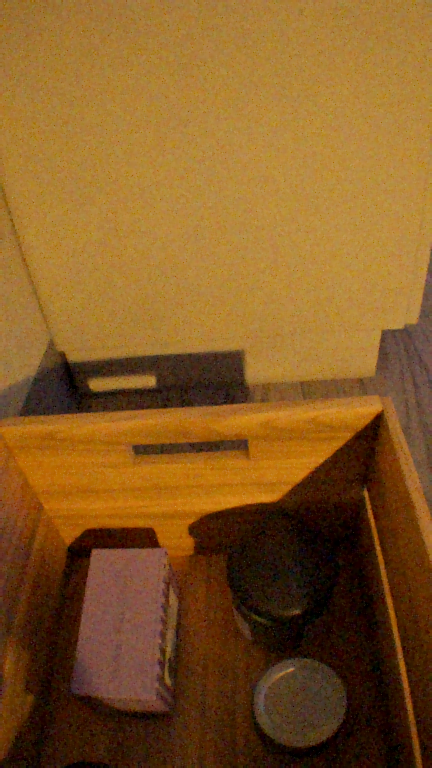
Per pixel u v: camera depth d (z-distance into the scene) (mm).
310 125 428
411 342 698
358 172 460
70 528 435
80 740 334
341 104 413
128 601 353
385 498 331
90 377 643
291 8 354
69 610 426
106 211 487
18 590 353
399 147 440
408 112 415
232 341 605
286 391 640
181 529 433
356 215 492
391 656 309
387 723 309
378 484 350
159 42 375
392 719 297
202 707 353
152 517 419
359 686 355
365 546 396
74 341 602
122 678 307
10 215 488
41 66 382
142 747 329
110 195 476
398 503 299
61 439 350
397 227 500
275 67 391
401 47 373
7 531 340
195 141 440
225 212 491
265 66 391
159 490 391
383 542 337
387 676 317
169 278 544
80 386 654
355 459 367
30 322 540
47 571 402
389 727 303
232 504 405
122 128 429
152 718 348
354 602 413
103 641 329
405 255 523
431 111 412
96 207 484
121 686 303
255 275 543
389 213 489
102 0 346
